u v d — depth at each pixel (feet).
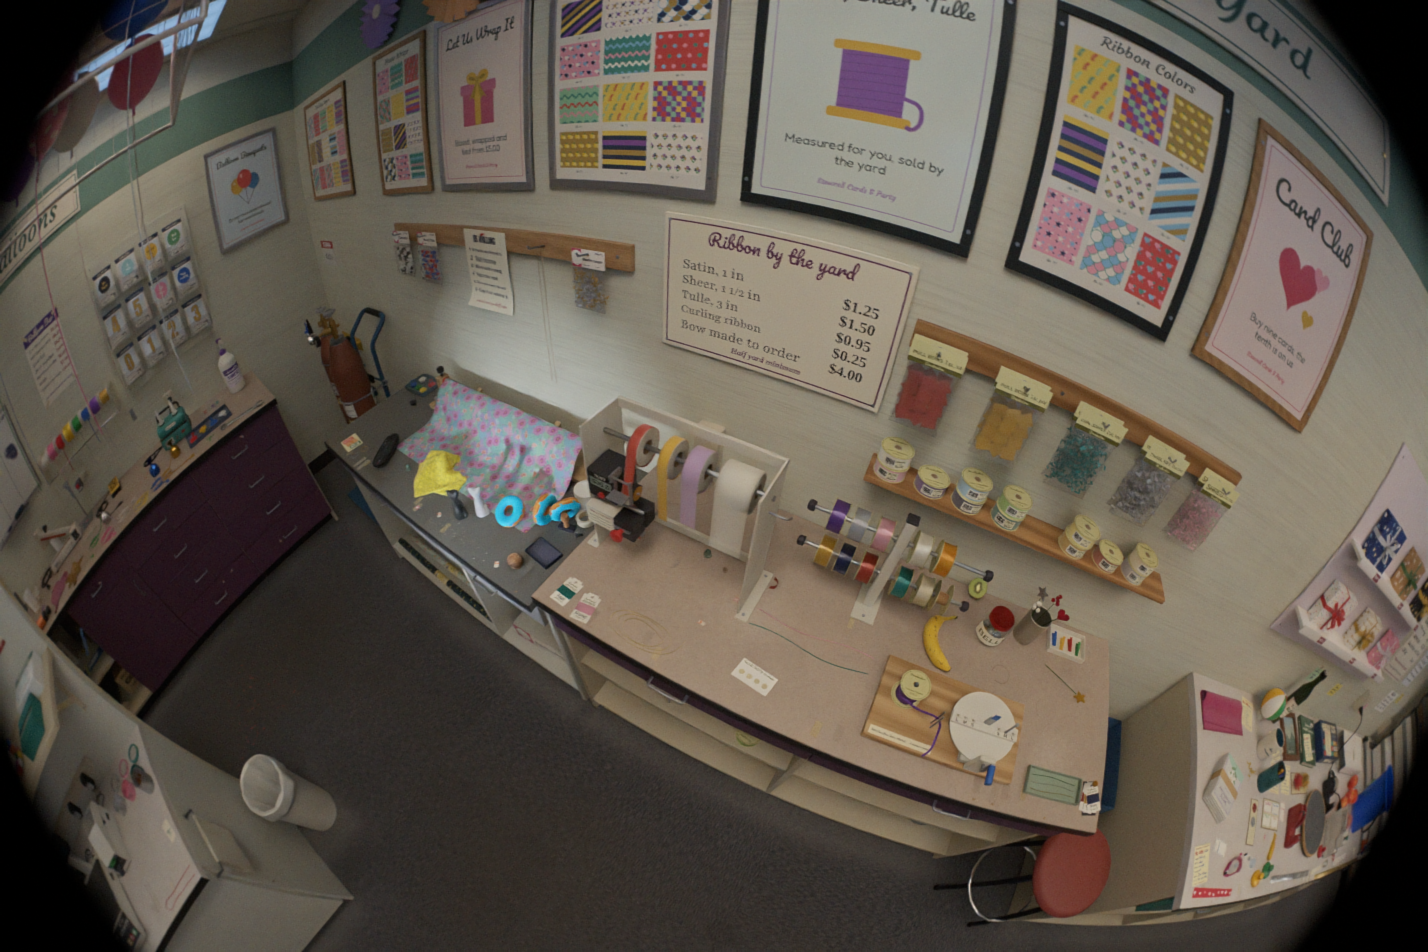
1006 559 3.476
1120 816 2.721
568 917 3.444
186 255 3.809
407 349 6.306
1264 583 2.029
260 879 1.652
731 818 4.593
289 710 4.491
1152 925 2.141
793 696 3.052
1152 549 2.595
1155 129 1.286
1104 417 2.253
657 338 3.945
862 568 3.350
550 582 3.623
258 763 2.980
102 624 2.380
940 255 2.495
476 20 2.575
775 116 2.399
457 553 4.033
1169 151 1.306
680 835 4.396
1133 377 2.194
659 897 3.779
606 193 3.301
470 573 4.467
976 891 3.601
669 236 3.262
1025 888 3.336
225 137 3.418
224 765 3.361
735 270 3.195
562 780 4.765
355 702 4.932
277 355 6.466
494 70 2.885
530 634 5.600
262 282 5.577
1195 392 1.952
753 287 3.212
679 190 2.990
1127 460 2.482
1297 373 1.312
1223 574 2.300
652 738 5.323
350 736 4.537
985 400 2.874
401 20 2.759
